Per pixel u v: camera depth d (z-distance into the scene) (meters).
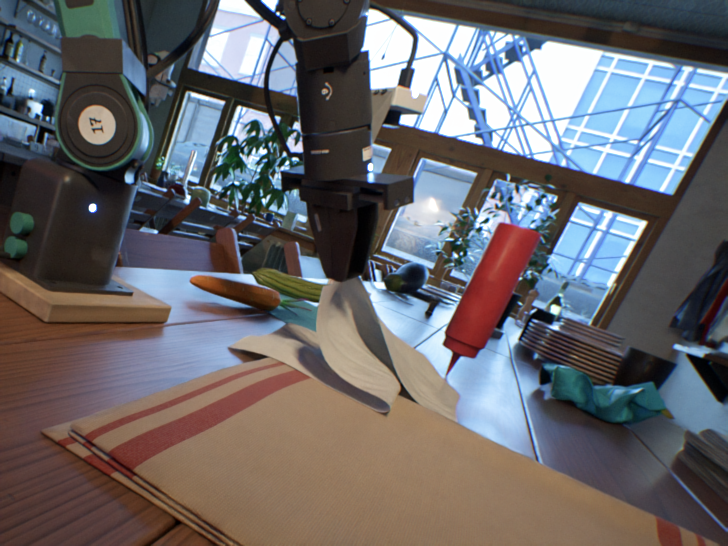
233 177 5.652
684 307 4.076
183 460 0.244
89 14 0.380
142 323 0.456
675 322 4.150
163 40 6.419
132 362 0.361
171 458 0.242
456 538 0.267
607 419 0.790
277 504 0.236
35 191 0.398
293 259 1.637
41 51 5.431
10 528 0.178
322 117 0.414
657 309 4.470
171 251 0.989
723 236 4.243
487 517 0.304
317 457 0.302
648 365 1.082
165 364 0.380
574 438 0.614
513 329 2.216
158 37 6.447
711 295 3.924
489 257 0.662
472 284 0.677
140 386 0.327
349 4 0.373
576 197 4.706
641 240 4.522
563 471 0.470
